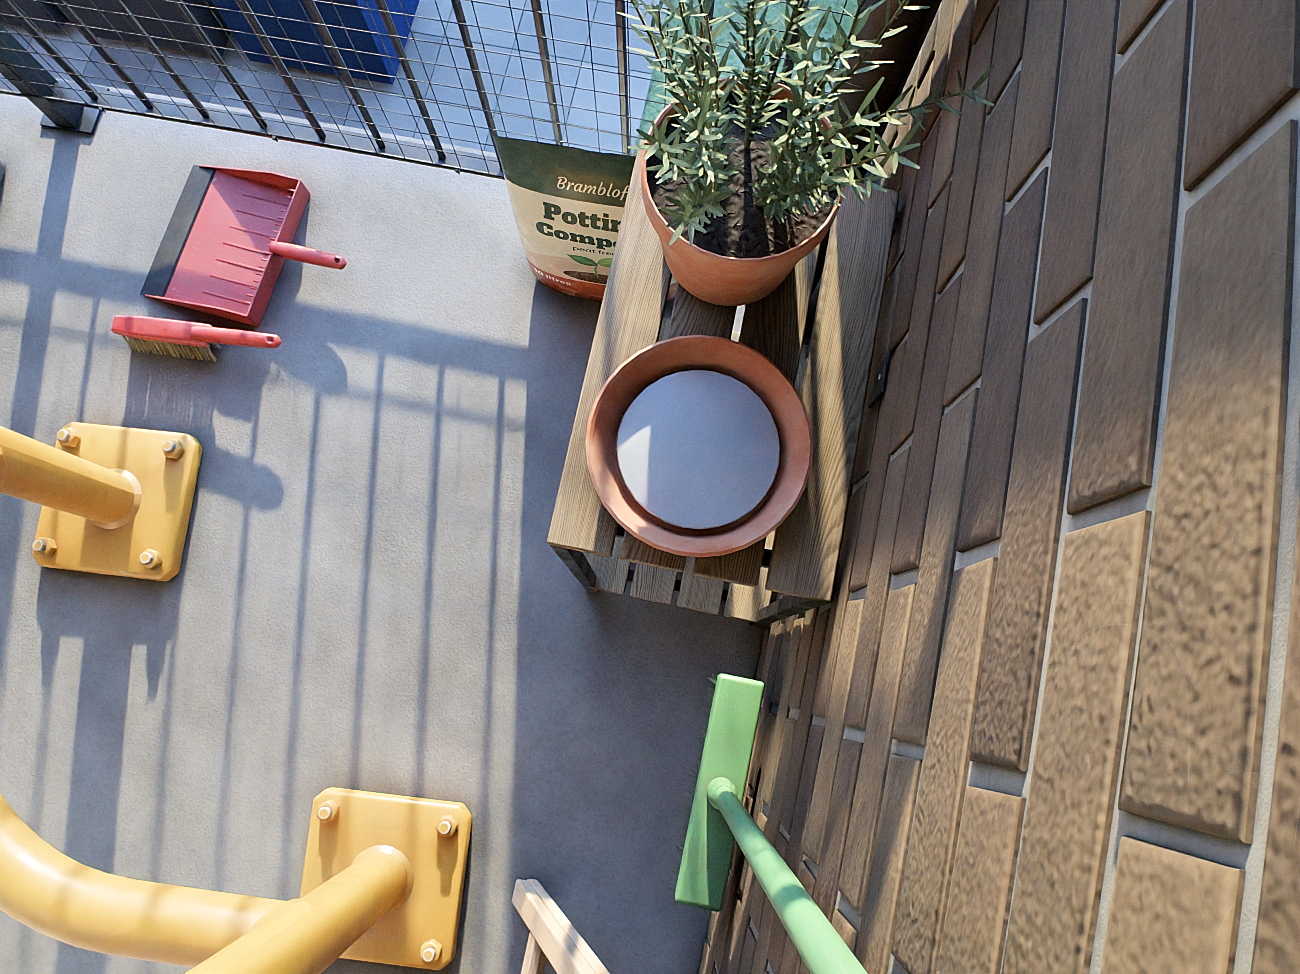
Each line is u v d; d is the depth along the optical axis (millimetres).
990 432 523
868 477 852
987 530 495
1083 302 428
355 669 1413
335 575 1440
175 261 1527
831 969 428
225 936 968
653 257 920
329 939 986
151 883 1013
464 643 1421
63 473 1238
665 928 1346
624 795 1381
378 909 1172
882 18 793
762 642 1416
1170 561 302
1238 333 287
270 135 1460
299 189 1516
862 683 706
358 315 1518
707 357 874
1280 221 275
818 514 873
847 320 908
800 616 1115
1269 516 256
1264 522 256
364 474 1469
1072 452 412
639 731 1398
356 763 1388
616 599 1435
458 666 1415
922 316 759
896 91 896
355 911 1085
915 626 593
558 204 1245
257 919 980
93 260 1536
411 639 1422
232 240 1538
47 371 1499
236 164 1568
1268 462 260
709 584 1340
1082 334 425
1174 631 291
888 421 815
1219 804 249
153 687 1406
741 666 1417
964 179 704
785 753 991
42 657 1414
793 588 860
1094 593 353
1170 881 264
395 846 1335
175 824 1369
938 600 556
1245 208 296
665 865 1363
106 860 1358
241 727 1396
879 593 714
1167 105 369
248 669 1412
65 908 970
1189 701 274
